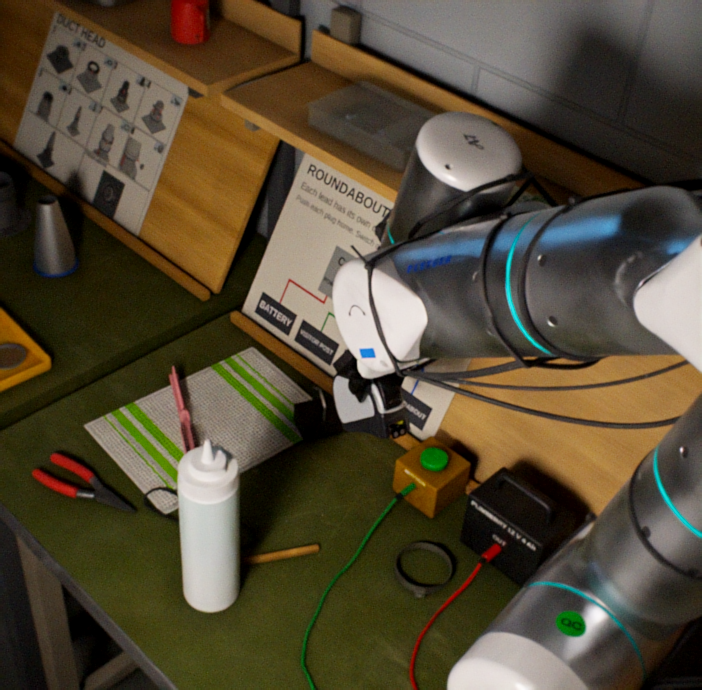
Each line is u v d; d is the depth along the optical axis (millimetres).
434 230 941
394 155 1361
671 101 1205
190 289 1761
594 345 655
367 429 1217
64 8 1672
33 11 2042
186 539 1193
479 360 1454
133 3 1697
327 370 1613
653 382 1306
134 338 1660
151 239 1847
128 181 1881
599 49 1244
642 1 1178
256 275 1699
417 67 1467
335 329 1603
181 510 1171
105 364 1617
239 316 1696
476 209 917
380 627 1266
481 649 774
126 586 1288
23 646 1874
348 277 845
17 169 2036
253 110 1433
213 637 1239
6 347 1611
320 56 1550
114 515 1375
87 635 2222
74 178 1971
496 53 1357
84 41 1951
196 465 1136
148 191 1850
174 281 1785
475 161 903
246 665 1213
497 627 792
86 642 2209
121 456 1454
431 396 1500
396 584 1318
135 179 1870
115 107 1901
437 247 783
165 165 1825
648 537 703
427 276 777
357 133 1401
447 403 1484
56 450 1459
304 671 1208
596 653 762
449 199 910
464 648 1250
